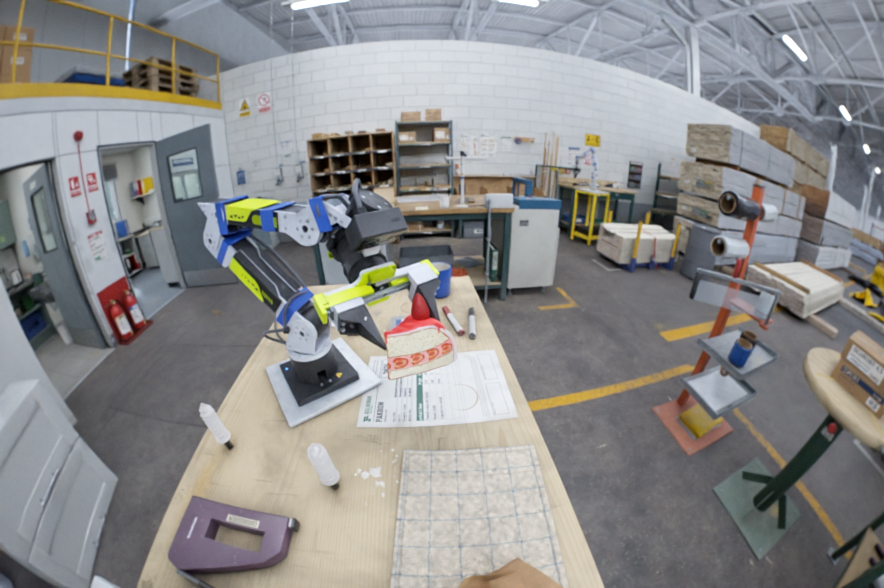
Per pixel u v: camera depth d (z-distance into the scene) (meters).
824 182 4.102
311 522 0.314
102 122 1.518
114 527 0.597
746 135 2.641
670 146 4.838
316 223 0.401
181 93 3.122
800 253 3.686
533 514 0.324
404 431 0.480
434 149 4.656
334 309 0.345
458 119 4.466
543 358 1.998
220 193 4.097
